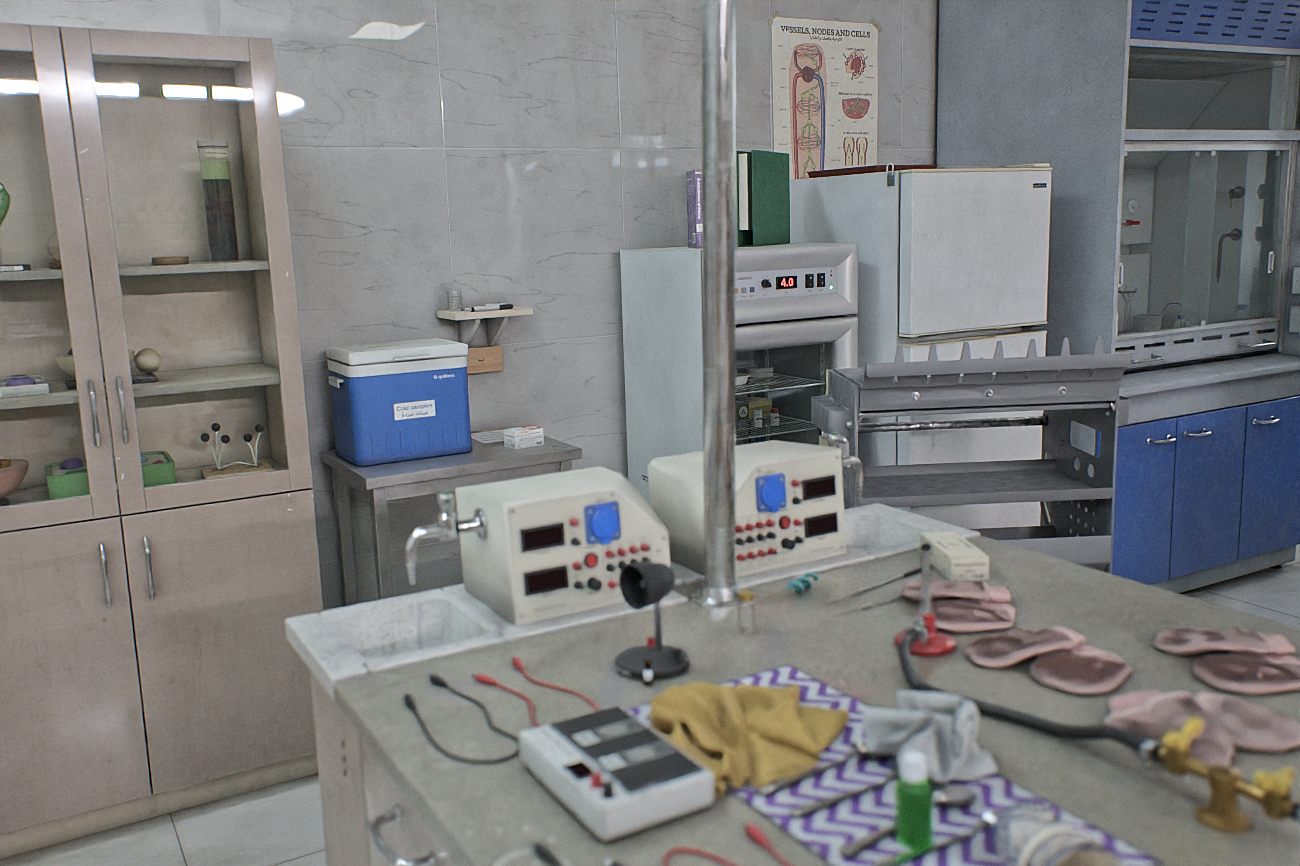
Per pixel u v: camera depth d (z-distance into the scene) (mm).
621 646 1598
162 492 2709
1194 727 1140
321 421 3295
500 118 3440
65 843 2768
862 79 4100
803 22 3939
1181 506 4079
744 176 3395
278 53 3100
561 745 1211
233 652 2844
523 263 3542
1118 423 2857
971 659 1512
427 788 1212
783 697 1359
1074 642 1490
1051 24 3787
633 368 3650
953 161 4231
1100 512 2916
